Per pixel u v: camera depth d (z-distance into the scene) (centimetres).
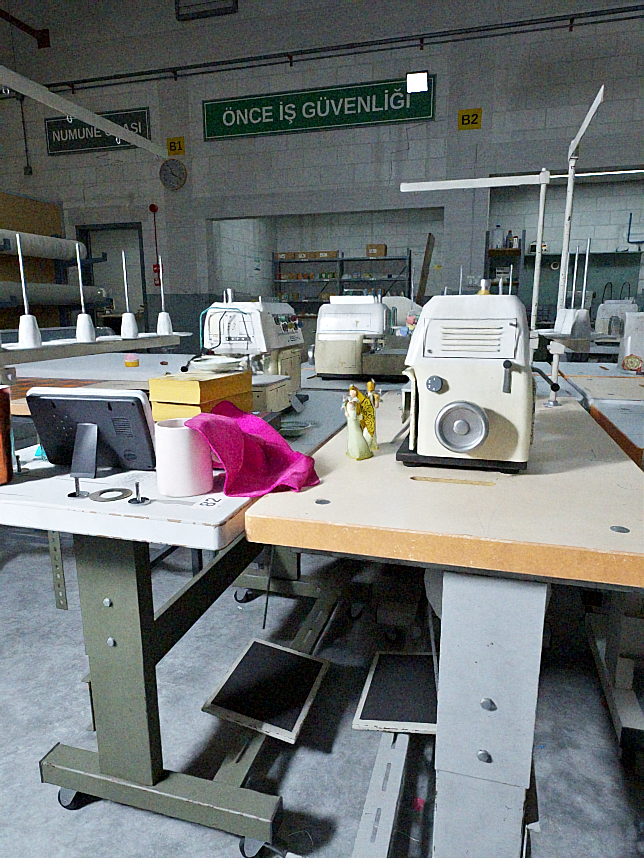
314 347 216.8
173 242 720.3
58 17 700.5
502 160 598.3
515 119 587.4
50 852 109.8
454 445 85.6
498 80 584.3
